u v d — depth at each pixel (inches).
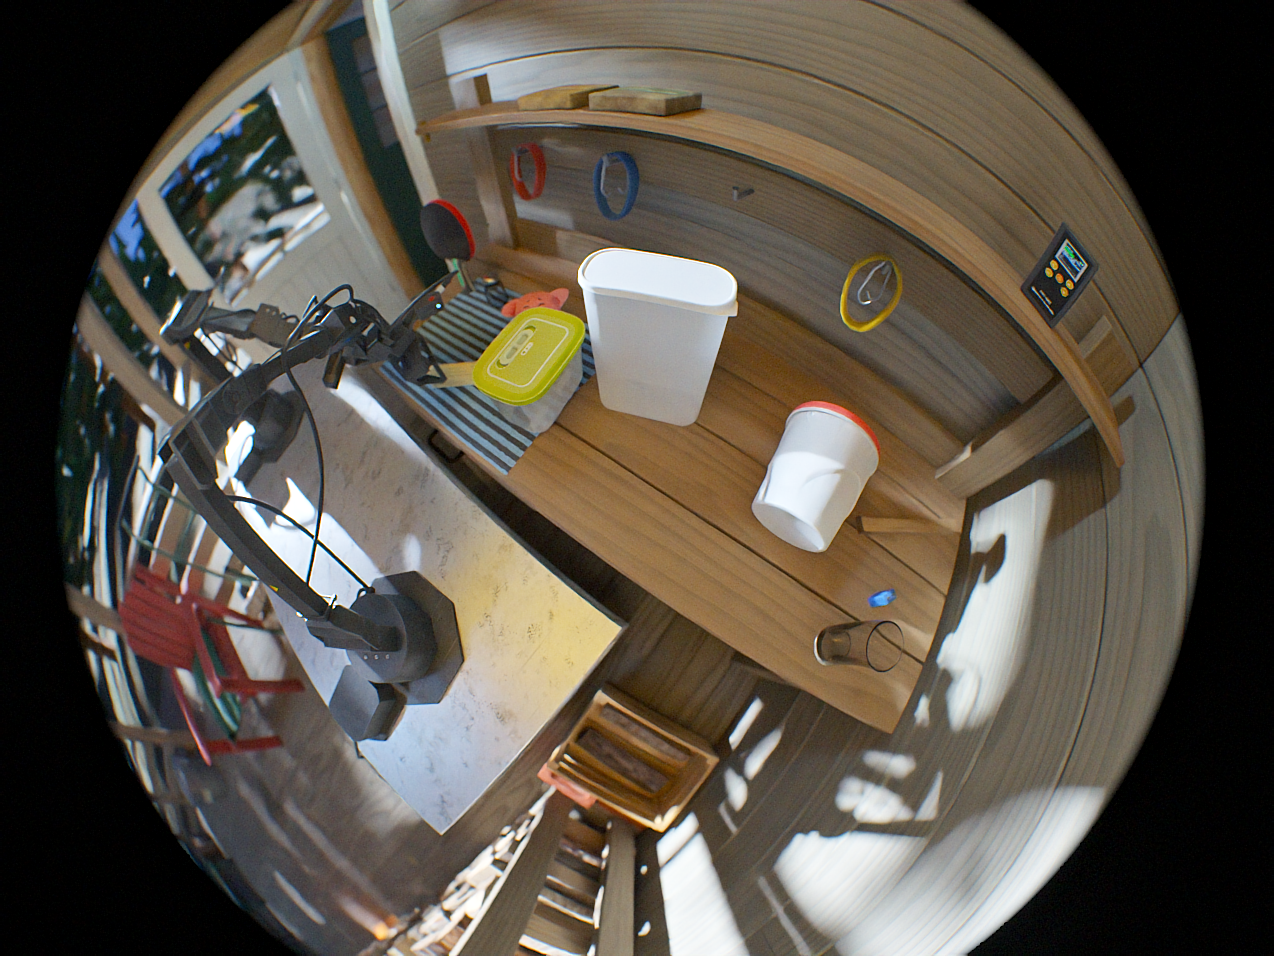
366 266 58.08
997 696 9.87
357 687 14.37
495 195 26.23
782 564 20.09
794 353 24.46
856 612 18.71
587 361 25.77
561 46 12.19
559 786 36.51
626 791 37.66
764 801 23.44
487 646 17.71
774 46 7.97
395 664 14.20
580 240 27.57
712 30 8.45
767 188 15.36
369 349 16.91
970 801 6.52
